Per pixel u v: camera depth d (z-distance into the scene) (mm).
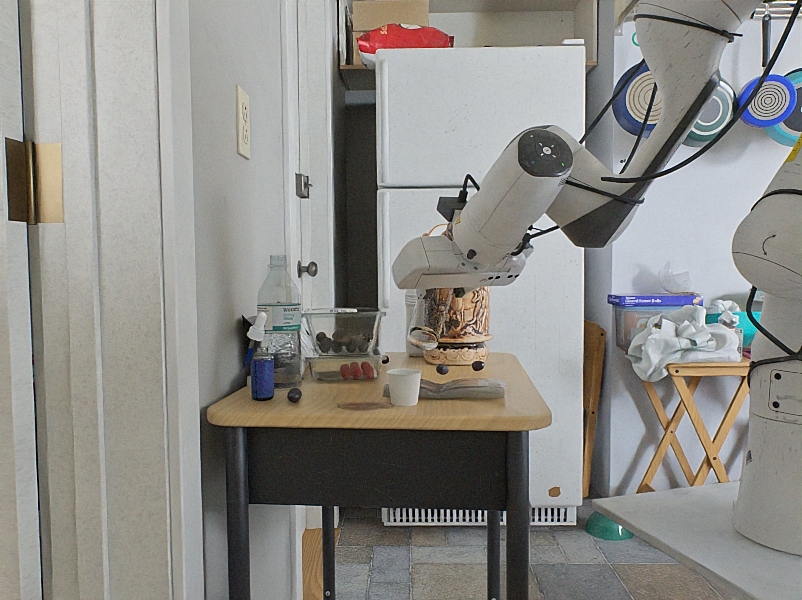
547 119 2146
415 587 1891
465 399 889
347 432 841
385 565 2032
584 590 1864
